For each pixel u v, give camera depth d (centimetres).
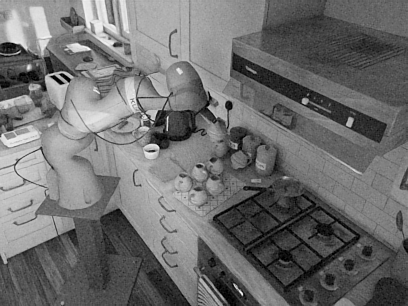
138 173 219.6
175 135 220.6
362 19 135.9
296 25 136.6
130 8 209.8
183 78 132.7
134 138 219.4
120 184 262.4
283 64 109.9
